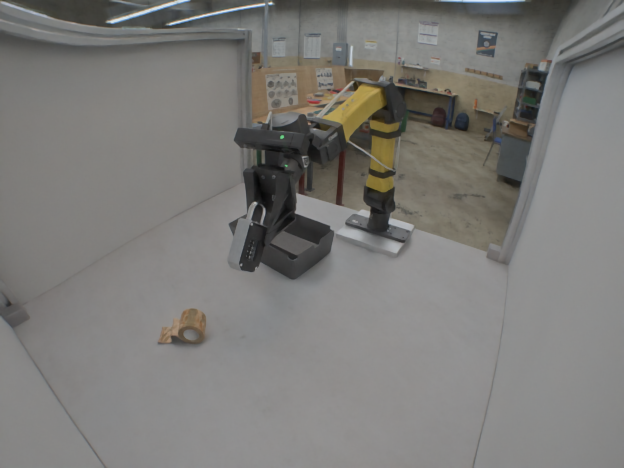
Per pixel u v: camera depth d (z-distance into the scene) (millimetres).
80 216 736
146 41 689
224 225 1022
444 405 502
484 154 5280
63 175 655
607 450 187
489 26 5662
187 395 506
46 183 620
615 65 377
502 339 614
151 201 957
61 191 663
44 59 543
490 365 572
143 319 653
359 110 671
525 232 745
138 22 9068
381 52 7379
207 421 466
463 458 407
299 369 579
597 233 290
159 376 532
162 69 810
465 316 701
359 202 3198
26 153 564
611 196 280
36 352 525
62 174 652
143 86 779
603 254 264
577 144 428
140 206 923
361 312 715
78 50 586
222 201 1171
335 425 478
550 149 625
